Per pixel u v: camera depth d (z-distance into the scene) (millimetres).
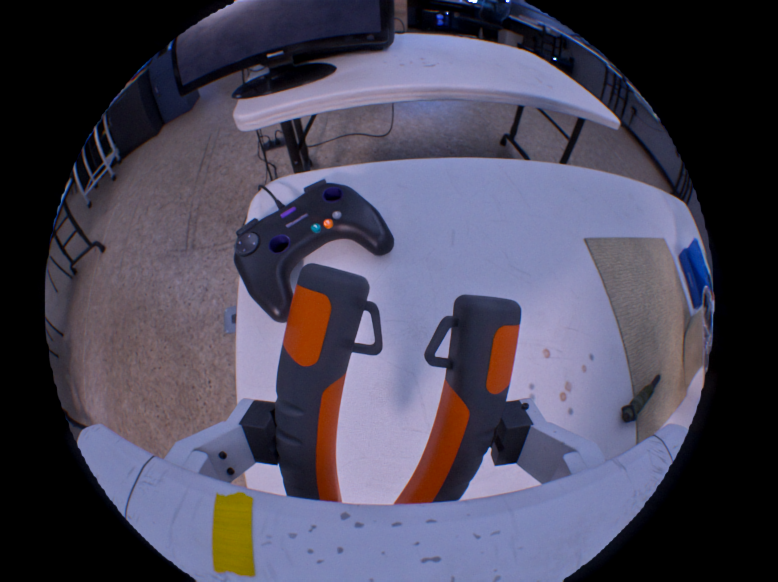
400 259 317
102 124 1132
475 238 328
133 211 1264
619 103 1624
